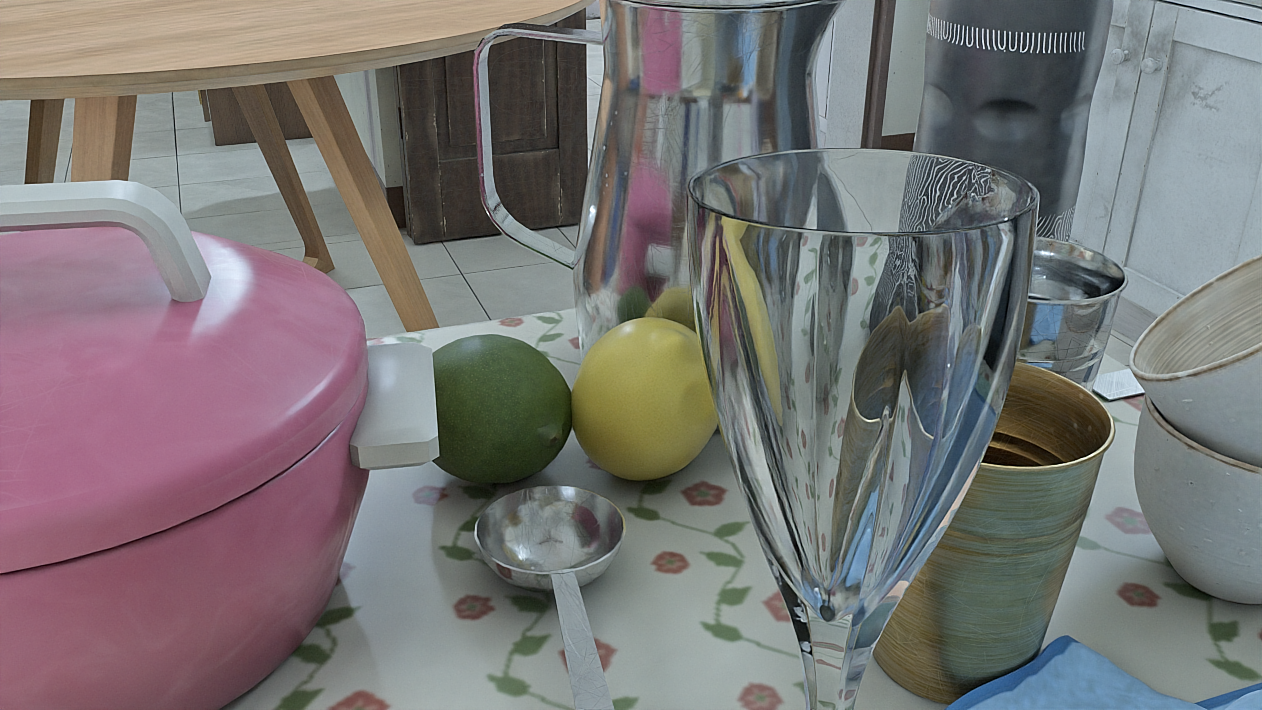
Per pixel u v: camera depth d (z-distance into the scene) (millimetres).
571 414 471
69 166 3357
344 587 419
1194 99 2115
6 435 292
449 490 477
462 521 457
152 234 342
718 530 453
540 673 380
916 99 3307
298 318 362
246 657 350
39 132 2166
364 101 2995
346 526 372
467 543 444
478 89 514
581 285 522
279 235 2866
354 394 360
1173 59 2147
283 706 365
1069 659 374
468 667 382
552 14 1516
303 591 359
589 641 367
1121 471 494
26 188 344
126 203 338
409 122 2666
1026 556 333
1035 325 425
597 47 4907
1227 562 391
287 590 347
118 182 350
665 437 447
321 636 395
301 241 2830
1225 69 2041
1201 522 388
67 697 312
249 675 359
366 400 380
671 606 411
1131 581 426
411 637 395
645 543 445
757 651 390
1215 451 385
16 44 1303
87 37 1341
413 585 420
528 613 407
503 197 2833
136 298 353
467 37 1384
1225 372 361
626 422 445
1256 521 376
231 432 313
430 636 395
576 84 2778
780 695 371
